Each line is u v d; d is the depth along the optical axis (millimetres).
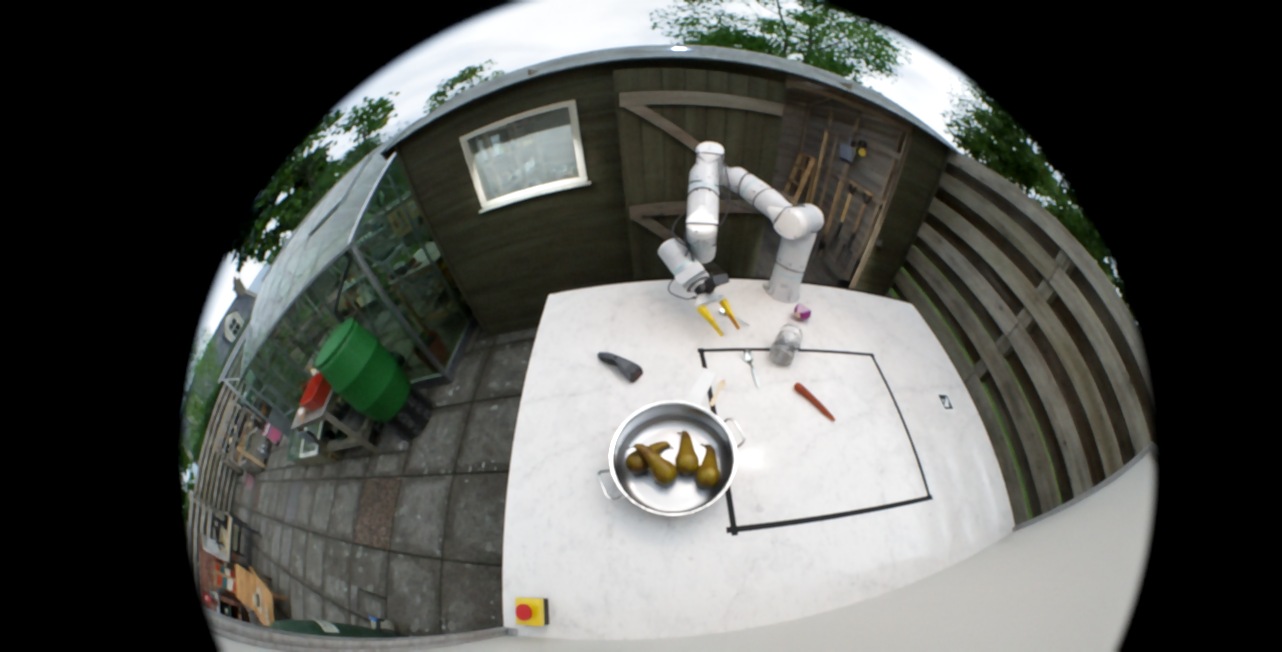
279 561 1296
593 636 628
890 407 879
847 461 799
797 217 705
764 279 1165
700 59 458
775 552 704
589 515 751
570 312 1075
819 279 2622
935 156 632
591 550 714
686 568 695
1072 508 311
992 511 701
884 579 655
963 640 166
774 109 733
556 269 1834
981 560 498
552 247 1656
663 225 1458
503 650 438
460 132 652
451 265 1562
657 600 665
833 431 840
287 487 1715
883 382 925
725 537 724
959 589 355
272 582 1141
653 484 776
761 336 1000
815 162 2087
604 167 1164
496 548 1577
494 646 459
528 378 940
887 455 805
